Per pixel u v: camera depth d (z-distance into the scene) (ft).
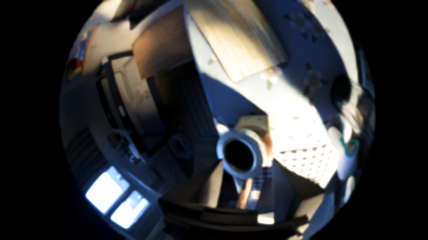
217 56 0.722
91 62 1.881
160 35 2.325
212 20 0.594
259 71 0.674
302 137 0.741
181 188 0.223
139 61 2.907
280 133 0.797
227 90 0.803
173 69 4.307
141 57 2.816
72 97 1.836
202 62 0.774
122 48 2.702
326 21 0.321
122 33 1.862
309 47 0.484
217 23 0.595
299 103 0.658
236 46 0.626
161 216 4.830
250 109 0.804
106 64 2.287
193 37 0.710
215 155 5.594
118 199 3.048
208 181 0.273
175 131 5.027
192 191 0.214
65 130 1.227
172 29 2.170
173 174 6.069
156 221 4.286
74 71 0.867
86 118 2.661
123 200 3.298
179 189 0.218
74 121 1.944
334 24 0.288
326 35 0.381
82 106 2.467
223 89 0.810
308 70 0.550
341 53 0.372
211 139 5.169
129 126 3.100
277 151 0.870
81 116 2.389
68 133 1.431
